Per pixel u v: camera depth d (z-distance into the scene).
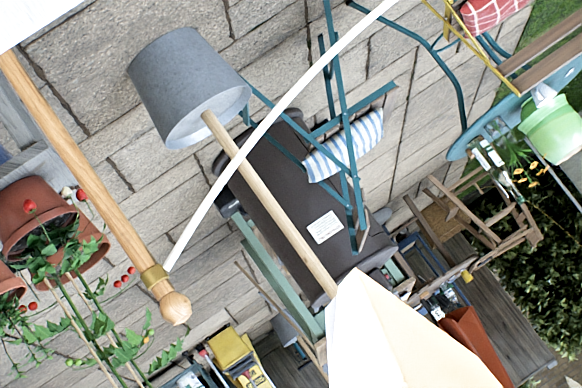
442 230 10.596
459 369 0.067
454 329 8.876
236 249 7.209
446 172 9.631
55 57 3.376
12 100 3.153
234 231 6.750
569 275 11.923
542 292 11.884
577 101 10.606
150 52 3.689
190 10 3.668
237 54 4.261
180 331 8.500
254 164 5.132
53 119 2.487
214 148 5.095
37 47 3.253
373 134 4.208
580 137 4.163
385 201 9.034
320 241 5.023
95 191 2.445
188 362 10.034
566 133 4.154
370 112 4.145
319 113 5.649
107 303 6.384
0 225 2.741
